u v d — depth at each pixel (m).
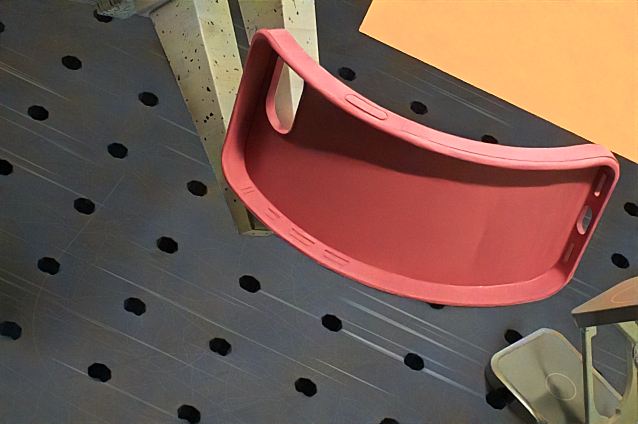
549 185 0.692
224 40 0.765
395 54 1.192
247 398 0.954
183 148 1.065
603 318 0.943
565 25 1.277
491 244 0.706
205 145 0.752
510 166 0.664
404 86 1.172
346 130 0.684
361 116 0.664
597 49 1.271
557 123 1.199
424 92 1.175
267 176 0.725
